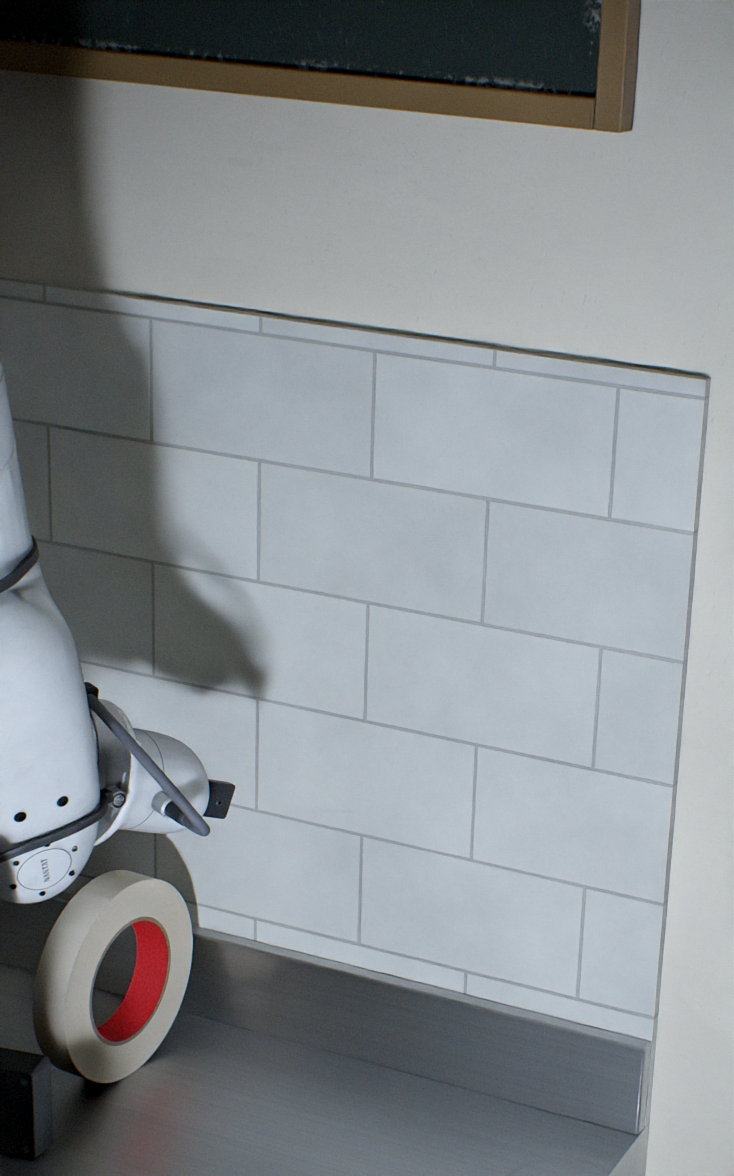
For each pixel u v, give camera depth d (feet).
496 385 4.070
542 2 3.801
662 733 4.158
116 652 4.600
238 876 4.656
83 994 4.319
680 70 3.784
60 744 3.339
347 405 4.206
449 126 3.981
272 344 4.229
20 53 4.207
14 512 3.250
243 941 4.679
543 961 4.420
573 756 4.248
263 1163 4.246
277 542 4.362
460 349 4.077
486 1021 4.472
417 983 4.547
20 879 3.476
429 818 4.422
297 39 4.002
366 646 4.355
